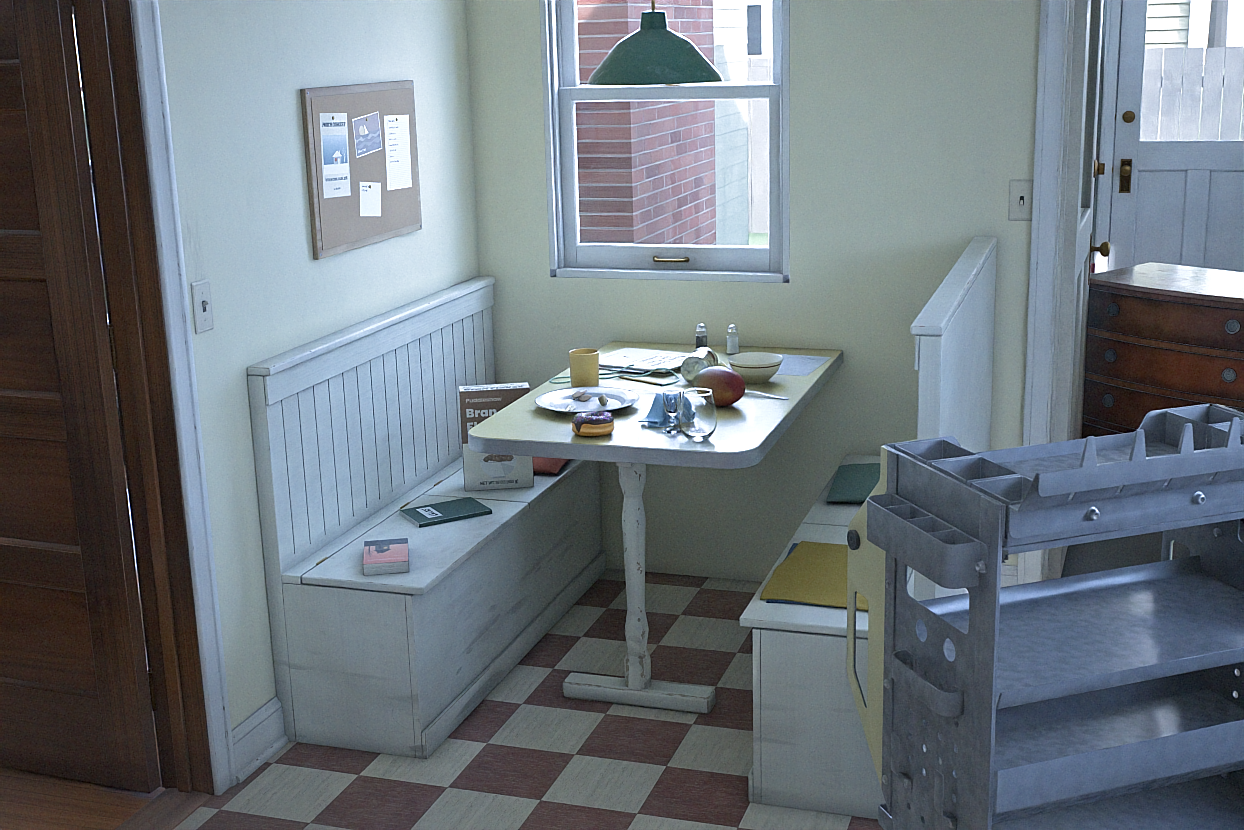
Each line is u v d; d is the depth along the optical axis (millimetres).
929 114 4197
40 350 3261
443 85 4420
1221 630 2416
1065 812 2580
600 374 4190
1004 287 4250
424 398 4300
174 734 3426
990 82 4126
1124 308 5135
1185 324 4953
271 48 3521
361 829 3287
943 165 4220
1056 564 4606
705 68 3642
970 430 3701
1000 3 4068
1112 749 2242
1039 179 4130
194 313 3276
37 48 3055
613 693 3855
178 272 3192
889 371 4412
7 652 3518
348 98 3847
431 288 4414
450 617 3713
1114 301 5168
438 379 4383
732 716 3781
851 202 4325
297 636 3625
